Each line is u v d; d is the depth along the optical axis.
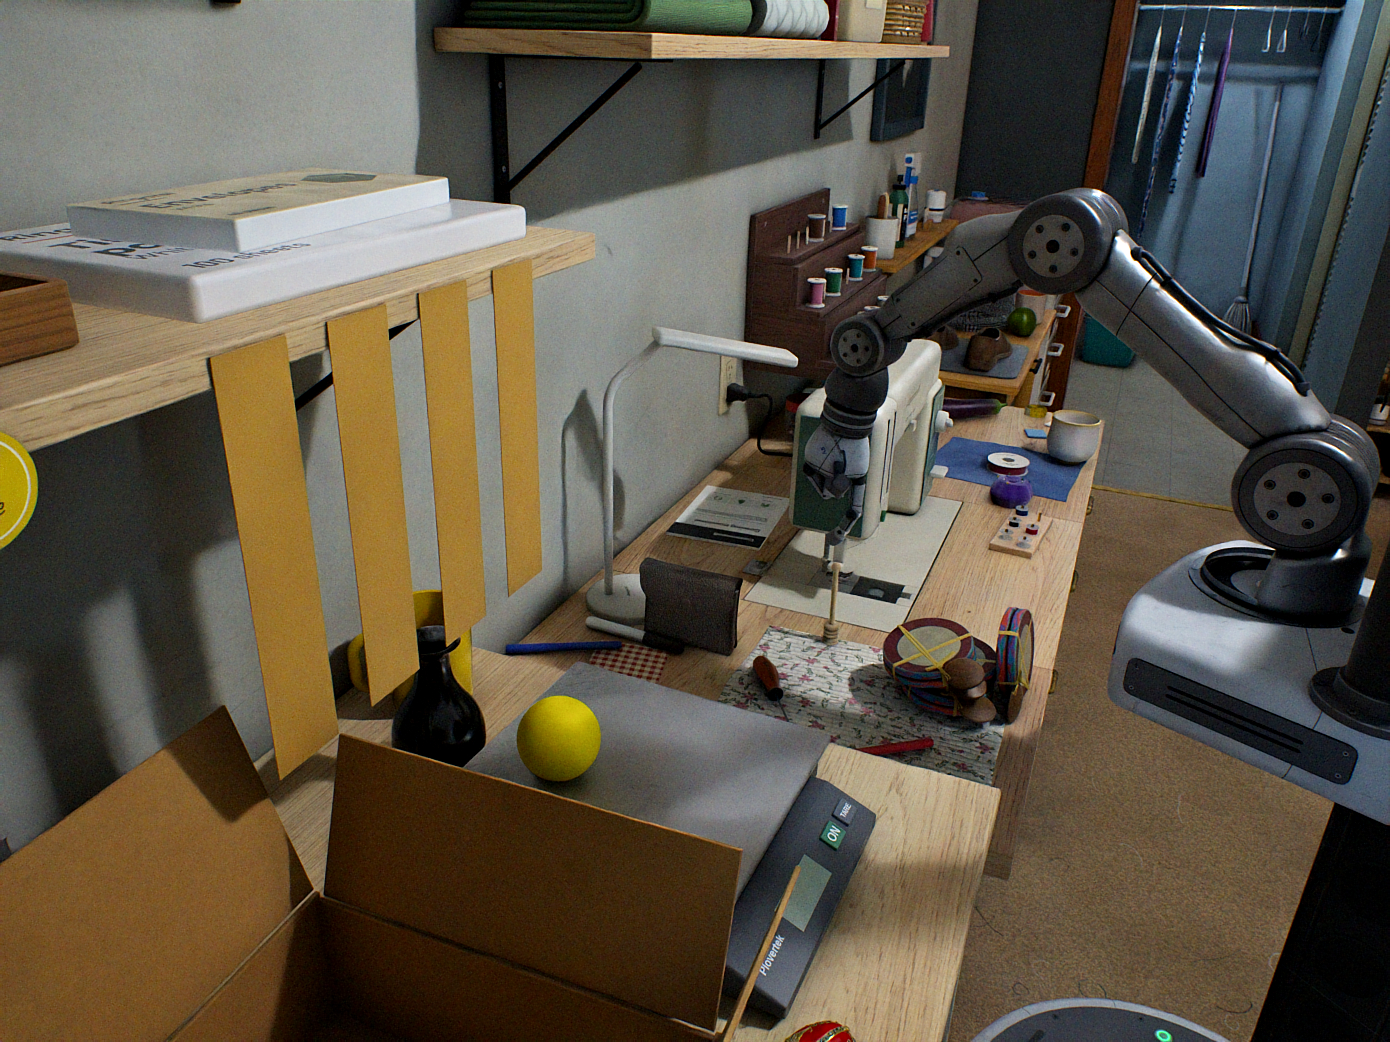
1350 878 0.870
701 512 1.662
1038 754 2.351
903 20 1.701
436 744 0.845
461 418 0.675
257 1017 0.593
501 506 1.209
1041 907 1.930
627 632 1.304
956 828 0.848
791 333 1.829
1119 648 0.892
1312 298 4.942
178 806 0.558
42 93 0.629
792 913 0.726
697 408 1.725
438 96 0.969
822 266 1.910
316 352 0.545
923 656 1.172
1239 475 0.893
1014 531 1.612
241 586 0.855
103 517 0.723
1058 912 1.920
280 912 0.605
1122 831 2.125
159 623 0.785
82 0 0.641
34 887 0.487
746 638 1.323
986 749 1.125
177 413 0.764
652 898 0.556
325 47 0.830
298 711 0.582
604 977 0.569
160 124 0.707
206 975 0.558
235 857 0.584
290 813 0.842
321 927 0.636
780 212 1.885
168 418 0.757
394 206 0.686
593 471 1.413
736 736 0.876
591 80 1.217
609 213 1.318
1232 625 0.887
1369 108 4.589
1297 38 5.384
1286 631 0.880
